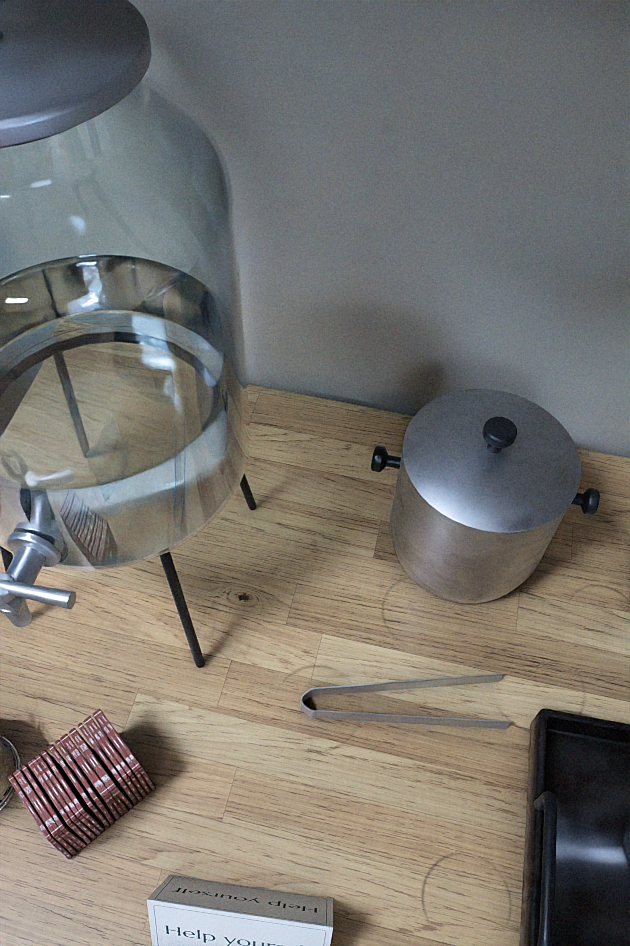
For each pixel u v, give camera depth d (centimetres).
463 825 59.9
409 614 70.1
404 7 53.0
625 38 51.3
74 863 57.7
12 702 64.7
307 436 81.5
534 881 55.0
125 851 58.3
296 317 78.5
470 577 65.2
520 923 56.0
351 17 54.4
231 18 56.3
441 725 64.4
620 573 73.0
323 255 71.6
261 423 82.4
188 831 59.2
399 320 75.7
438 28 53.6
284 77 59.0
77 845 57.0
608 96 54.5
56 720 63.9
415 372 80.8
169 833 59.1
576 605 71.0
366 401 86.0
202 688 65.8
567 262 66.2
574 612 70.6
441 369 79.6
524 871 57.5
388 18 53.8
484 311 72.4
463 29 53.3
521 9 51.4
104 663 66.8
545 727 61.5
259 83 59.8
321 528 75.1
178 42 58.6
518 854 58.7
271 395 84.7
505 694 66.0
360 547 74.0
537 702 65.7
